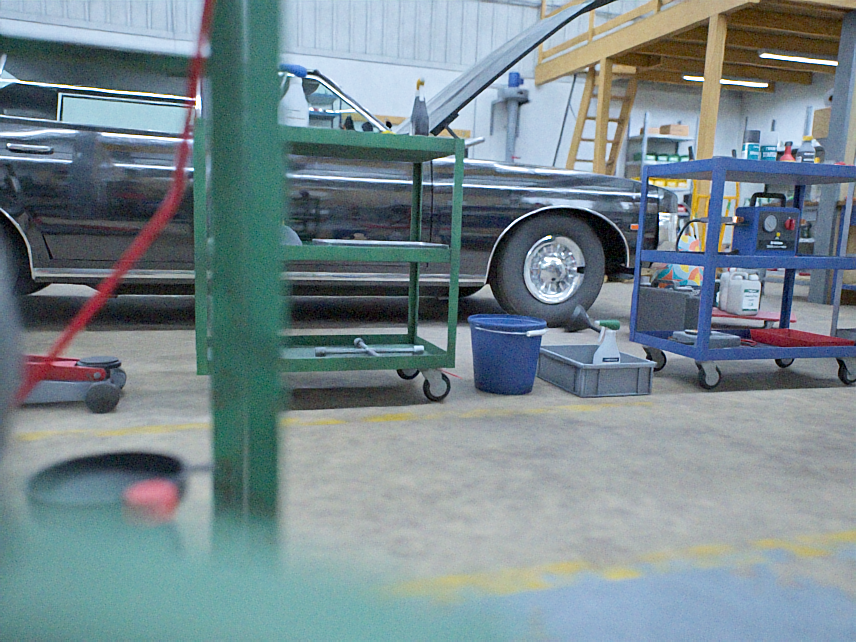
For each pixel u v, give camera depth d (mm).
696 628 1088
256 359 515
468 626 154
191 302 4887
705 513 1531
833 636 1086
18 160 3201
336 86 3792
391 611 144
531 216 4105
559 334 4029
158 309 4466
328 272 3740
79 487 872
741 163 2568
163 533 141
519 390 2536
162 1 7851
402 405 2331
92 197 3300
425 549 1309
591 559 1296
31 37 842
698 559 1315
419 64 8760
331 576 149
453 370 2923
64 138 3262
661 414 2343
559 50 8750
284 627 123
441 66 8846
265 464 528
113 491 889
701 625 1097
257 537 534
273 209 503
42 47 846
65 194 3266
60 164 3253
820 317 5363
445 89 4949
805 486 1724
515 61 4120
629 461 1852
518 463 1802
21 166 3205
